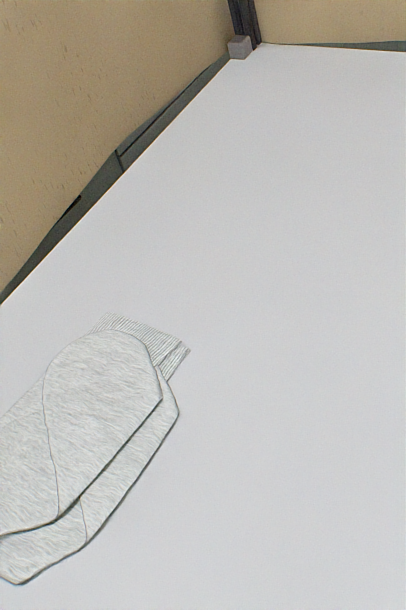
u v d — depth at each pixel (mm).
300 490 376
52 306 507
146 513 378
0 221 518
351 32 735
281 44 761
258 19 757
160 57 676
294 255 512
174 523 372
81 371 446
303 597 335
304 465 386
